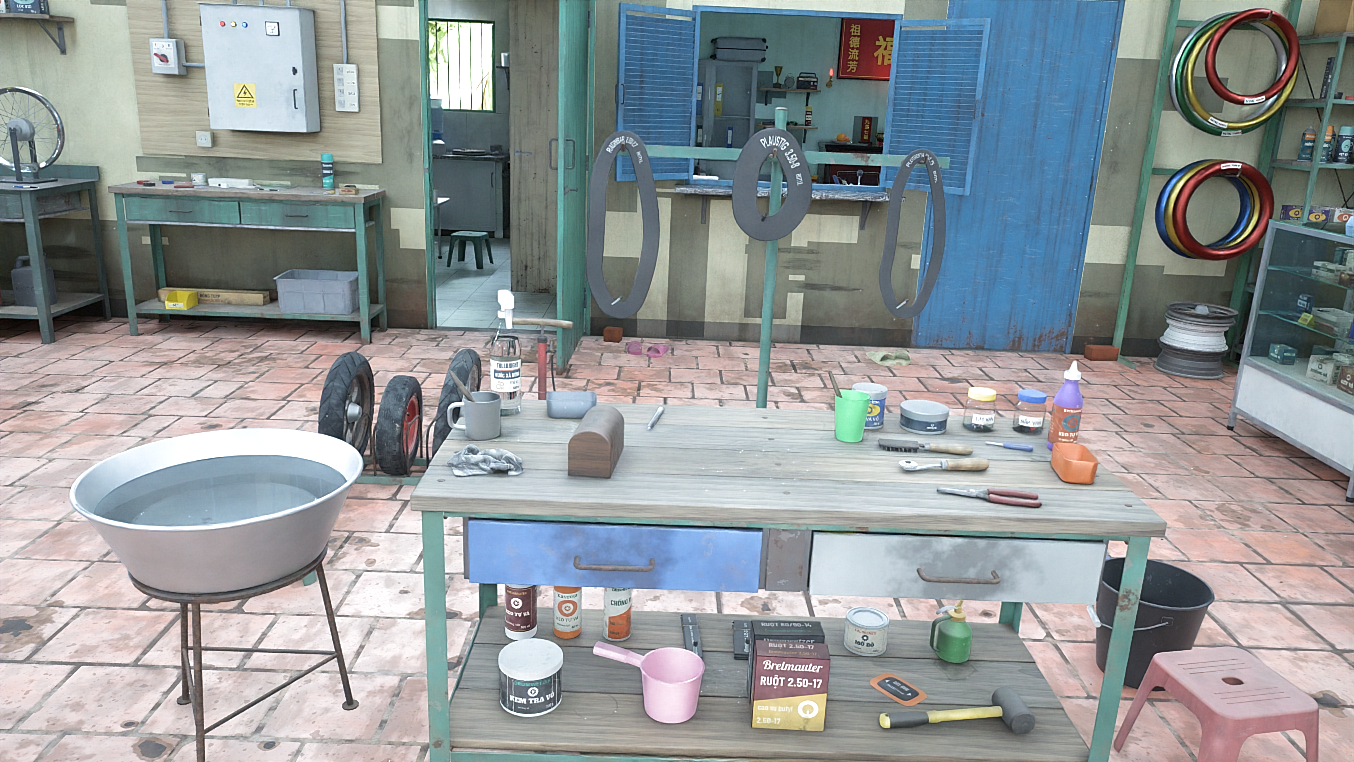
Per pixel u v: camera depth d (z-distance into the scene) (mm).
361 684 2460
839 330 6058
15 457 3805
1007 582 1835
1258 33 5582
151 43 5469
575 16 5016
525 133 6900
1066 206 5853
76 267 5937
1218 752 2050
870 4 5534
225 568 1917
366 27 5544
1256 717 2044
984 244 5915
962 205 5850
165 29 5494
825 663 1984
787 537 1824
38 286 5296
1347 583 3221
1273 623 2945
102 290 5918
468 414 2053
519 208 7049
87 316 6025
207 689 2414
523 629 2305
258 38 5350
